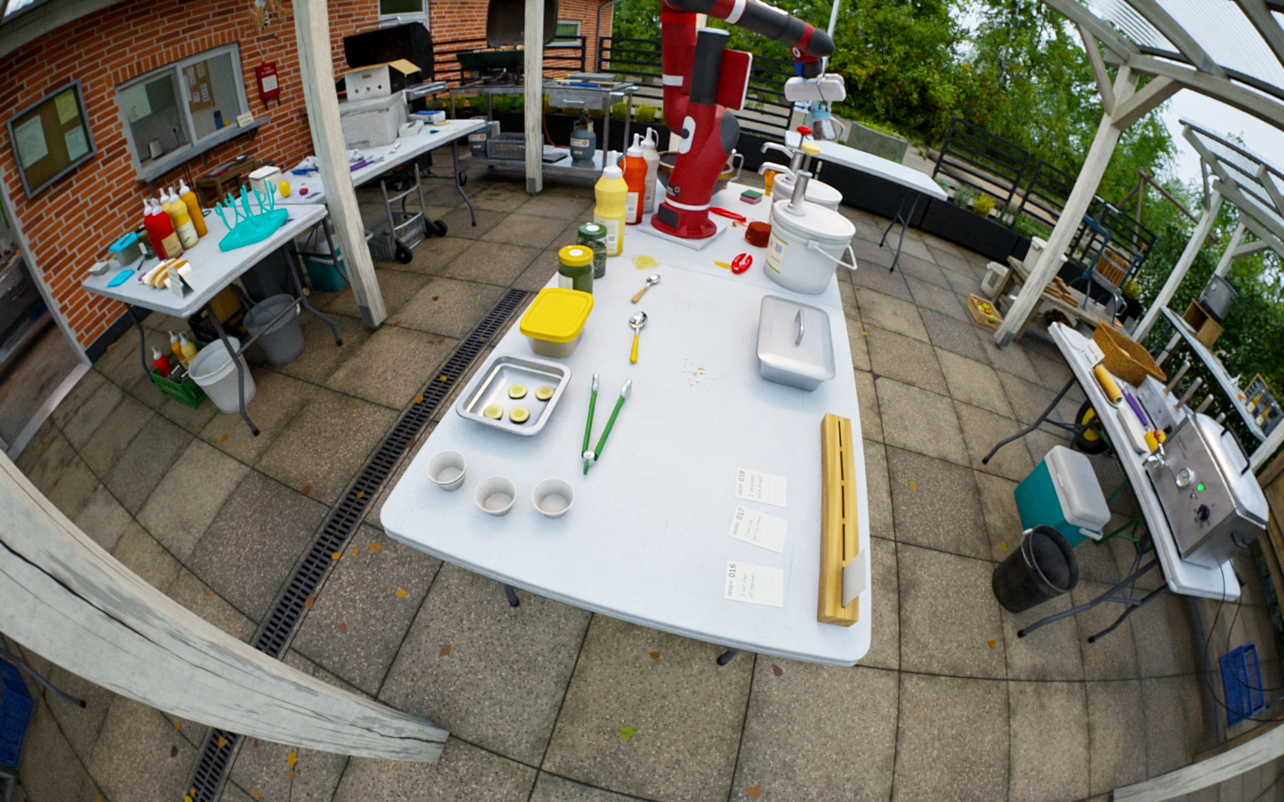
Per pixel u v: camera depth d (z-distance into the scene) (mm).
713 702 1111
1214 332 1990
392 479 1503
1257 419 1336
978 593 1352
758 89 4026
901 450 1810
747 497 699
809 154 953
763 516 677
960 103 9527
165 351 1862
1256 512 408
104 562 186
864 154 2872
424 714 1005
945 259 3515
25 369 1605
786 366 825
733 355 938
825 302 1139
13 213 735
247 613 1077
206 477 1377
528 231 2881
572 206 3231
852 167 2586
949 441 1880
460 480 646
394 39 2842
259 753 803
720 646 1224
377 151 1980
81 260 1423
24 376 1553
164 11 1093
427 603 1224
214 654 284
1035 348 2668
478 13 4491
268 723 352
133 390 1629
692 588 593
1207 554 551
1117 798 646
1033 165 10988
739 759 1001
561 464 714
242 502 1338
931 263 3364
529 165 3132
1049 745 920
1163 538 676
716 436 782
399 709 1003
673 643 1224
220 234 1310
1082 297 2536
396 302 2235
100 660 156
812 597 591
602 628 1239
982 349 2502
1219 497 514
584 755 990
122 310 1900
